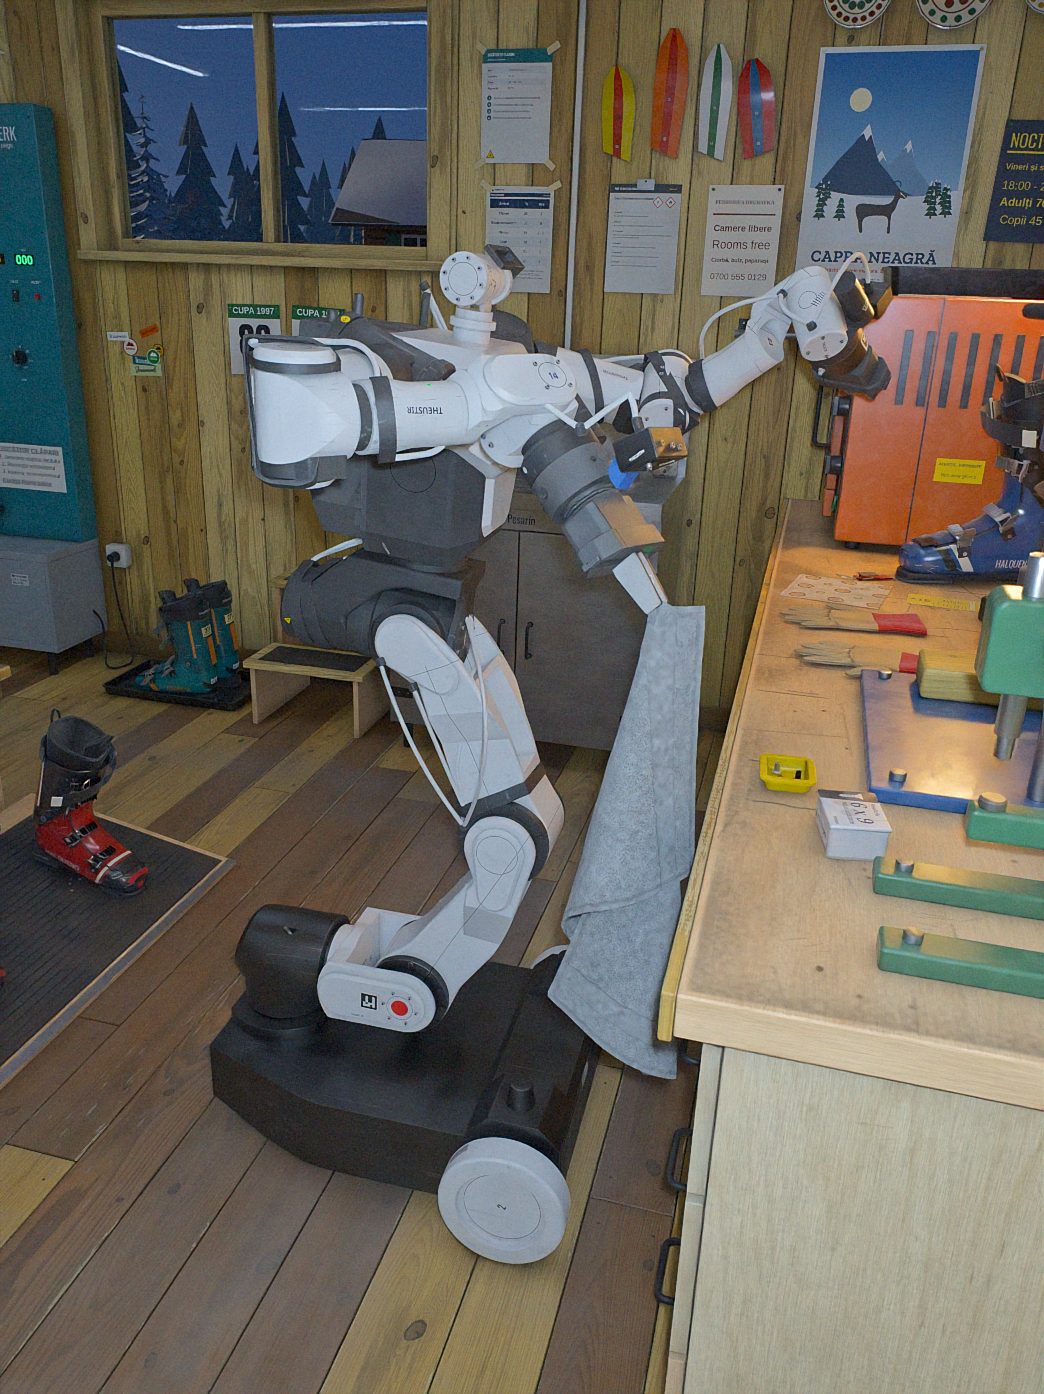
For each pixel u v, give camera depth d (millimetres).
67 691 3839
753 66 2971
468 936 1769
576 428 1117
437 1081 1794
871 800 1082
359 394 1044
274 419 1036
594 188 3219
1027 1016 825
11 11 3511
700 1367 984
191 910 2555
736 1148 894
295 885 2672
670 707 1154
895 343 2116
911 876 973
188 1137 1890
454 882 2709
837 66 2952
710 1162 950
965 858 1053
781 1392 968
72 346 3787
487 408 1098
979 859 1052
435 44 3199
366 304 3516
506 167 3266
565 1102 1730
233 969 2345
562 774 3320
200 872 2675
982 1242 860
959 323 2075
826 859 1042
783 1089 863
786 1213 902
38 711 3660
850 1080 844
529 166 3247
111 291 3739
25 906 2433
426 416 1079
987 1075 789
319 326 1445
